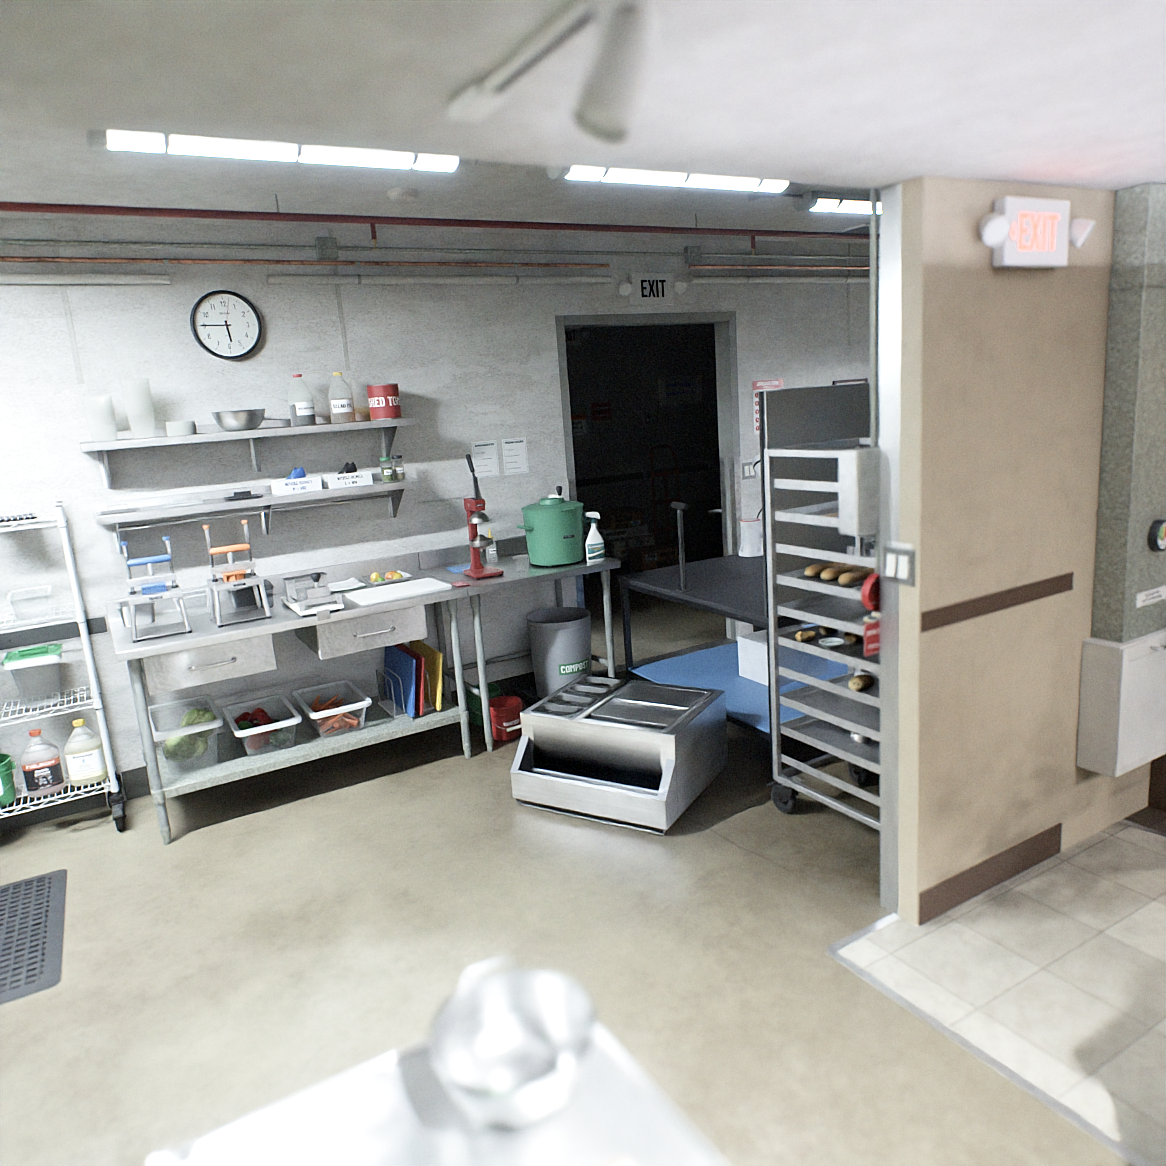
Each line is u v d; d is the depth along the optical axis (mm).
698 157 2011
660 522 9761
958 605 2707
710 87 1549
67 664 4068
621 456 9376
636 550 8781
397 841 3667
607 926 2972
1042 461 2828
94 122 1498
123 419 4038
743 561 5062
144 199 3570
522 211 4313
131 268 3968
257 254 4222
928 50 1453
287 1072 2421
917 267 2438
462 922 3058
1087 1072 2221
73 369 3912
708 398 9847
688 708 3815
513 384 4995
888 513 2668
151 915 3252
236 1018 2656
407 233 4569
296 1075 2408
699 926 2934
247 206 3808
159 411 4108
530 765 3945
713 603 4150
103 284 3923
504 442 5015
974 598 2745
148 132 1567
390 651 4631
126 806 4211
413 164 3084
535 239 4934
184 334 4114
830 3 1242
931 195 2400
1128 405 2881
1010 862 3059
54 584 3995
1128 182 2692
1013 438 2736
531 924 3016
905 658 2705
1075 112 1885
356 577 4669
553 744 3861
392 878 3380
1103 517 3012
